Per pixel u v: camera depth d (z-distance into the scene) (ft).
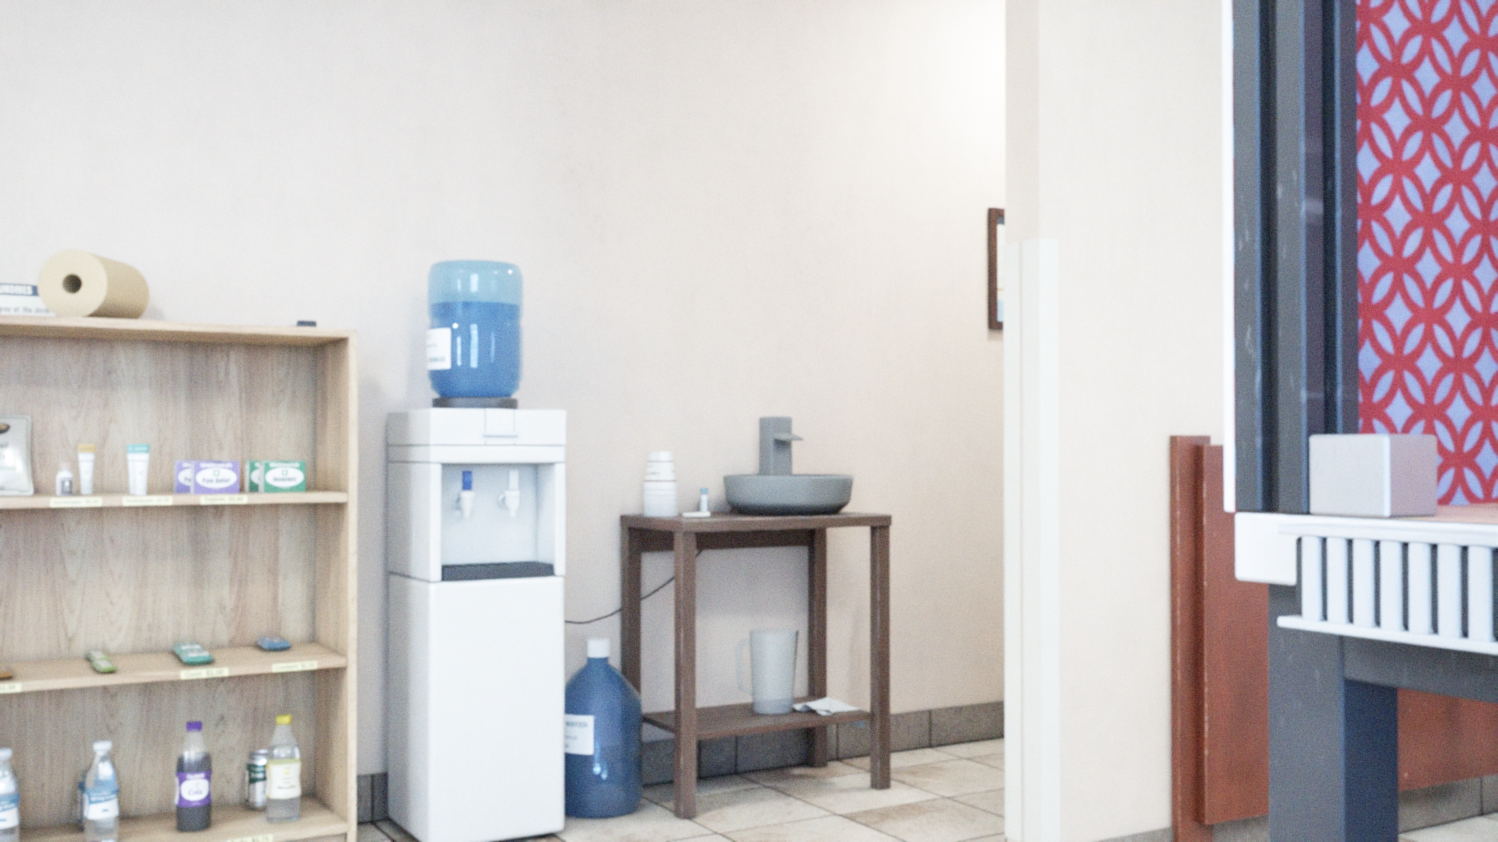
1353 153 2.150
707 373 12.616
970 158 14.166
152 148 10.307
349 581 9.938
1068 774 9.042
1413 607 1.823
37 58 9.933
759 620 12.856
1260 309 2.161
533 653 10.493
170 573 10.271
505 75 11.688
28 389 9.820
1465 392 2.498
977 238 14.199
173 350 10.300
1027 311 9.055
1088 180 9.194
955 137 14.073
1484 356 2.527
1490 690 1.869
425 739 10.177
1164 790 9.473
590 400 12.038
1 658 9.716
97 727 10.014
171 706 10.263
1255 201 2.165
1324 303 2.151
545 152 11.859
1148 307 9.454
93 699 10.003
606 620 12.088
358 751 11.007
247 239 10.635
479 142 11.567
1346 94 2.143
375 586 11.090
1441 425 2.462
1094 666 9.167
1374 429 2.370
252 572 10.560
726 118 12.748
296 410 10.737
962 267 14.097
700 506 12.288
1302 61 2.096
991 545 14.241
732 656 12.709
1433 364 2.453
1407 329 2.418
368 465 11.074
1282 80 2.123
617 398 12.166
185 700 10.312
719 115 12.711
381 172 11.155
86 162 10.084
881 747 12.079
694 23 12.594
